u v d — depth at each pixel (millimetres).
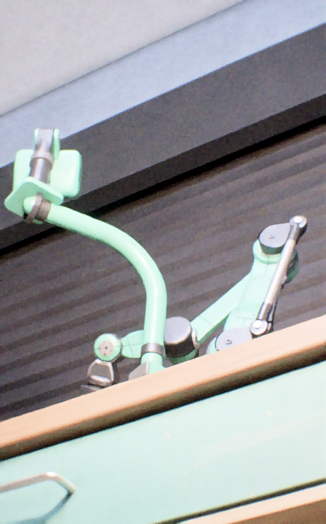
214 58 2802
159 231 2636
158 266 2567
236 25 2849
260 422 1086
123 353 1571
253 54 2718
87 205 2756
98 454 1182
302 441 1041
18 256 2916
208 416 1130
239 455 1073
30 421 1251
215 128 2599
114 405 1191
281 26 2728
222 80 2718
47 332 2626
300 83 2529
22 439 1241
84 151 2859
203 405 1144
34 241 3017
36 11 2973
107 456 1173
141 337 1568
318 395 1067
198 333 1578
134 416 1191
